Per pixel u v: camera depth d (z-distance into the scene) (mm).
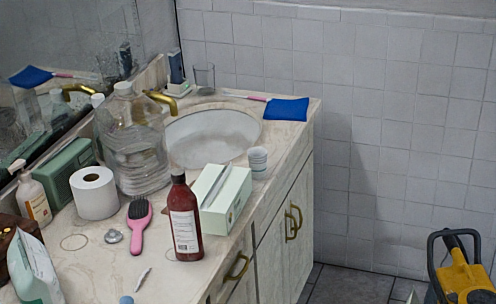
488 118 2288
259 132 2210
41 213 1729
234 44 2414
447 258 2705
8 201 1710
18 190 1676
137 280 1565
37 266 1406
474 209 2525
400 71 2282
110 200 1760
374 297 2751
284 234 2216
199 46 2462
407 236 2699
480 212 2525
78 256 1659
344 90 2390
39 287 1389
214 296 1687
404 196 2586
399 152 2475
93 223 1764
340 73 2355
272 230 2074
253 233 1913
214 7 2348
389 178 2557
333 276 2859
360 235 2770
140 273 1602
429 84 2278
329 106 2447
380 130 2443
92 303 1527
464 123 2326
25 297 1393
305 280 2638
